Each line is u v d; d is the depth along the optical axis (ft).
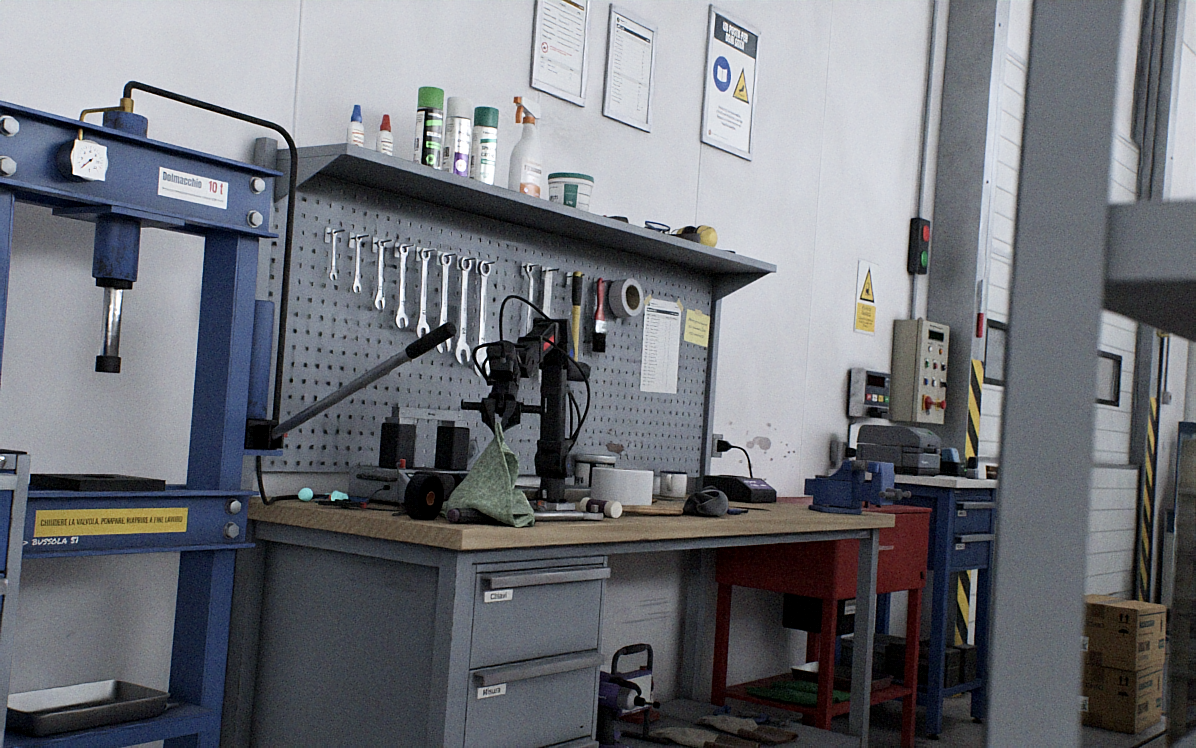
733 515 11.388
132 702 7.826
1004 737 1.764
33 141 7.305
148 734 7.882
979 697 17.550
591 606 9.518
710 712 13.860
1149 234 1.709
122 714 7.805
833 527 12.306
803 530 11.829
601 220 11.651
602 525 9.366
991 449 21.108
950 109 19.774
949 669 16.664
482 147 10.715
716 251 13.223
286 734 9.379
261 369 8.708
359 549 8.886
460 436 10.556
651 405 13.813
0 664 6.363
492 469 8.855
